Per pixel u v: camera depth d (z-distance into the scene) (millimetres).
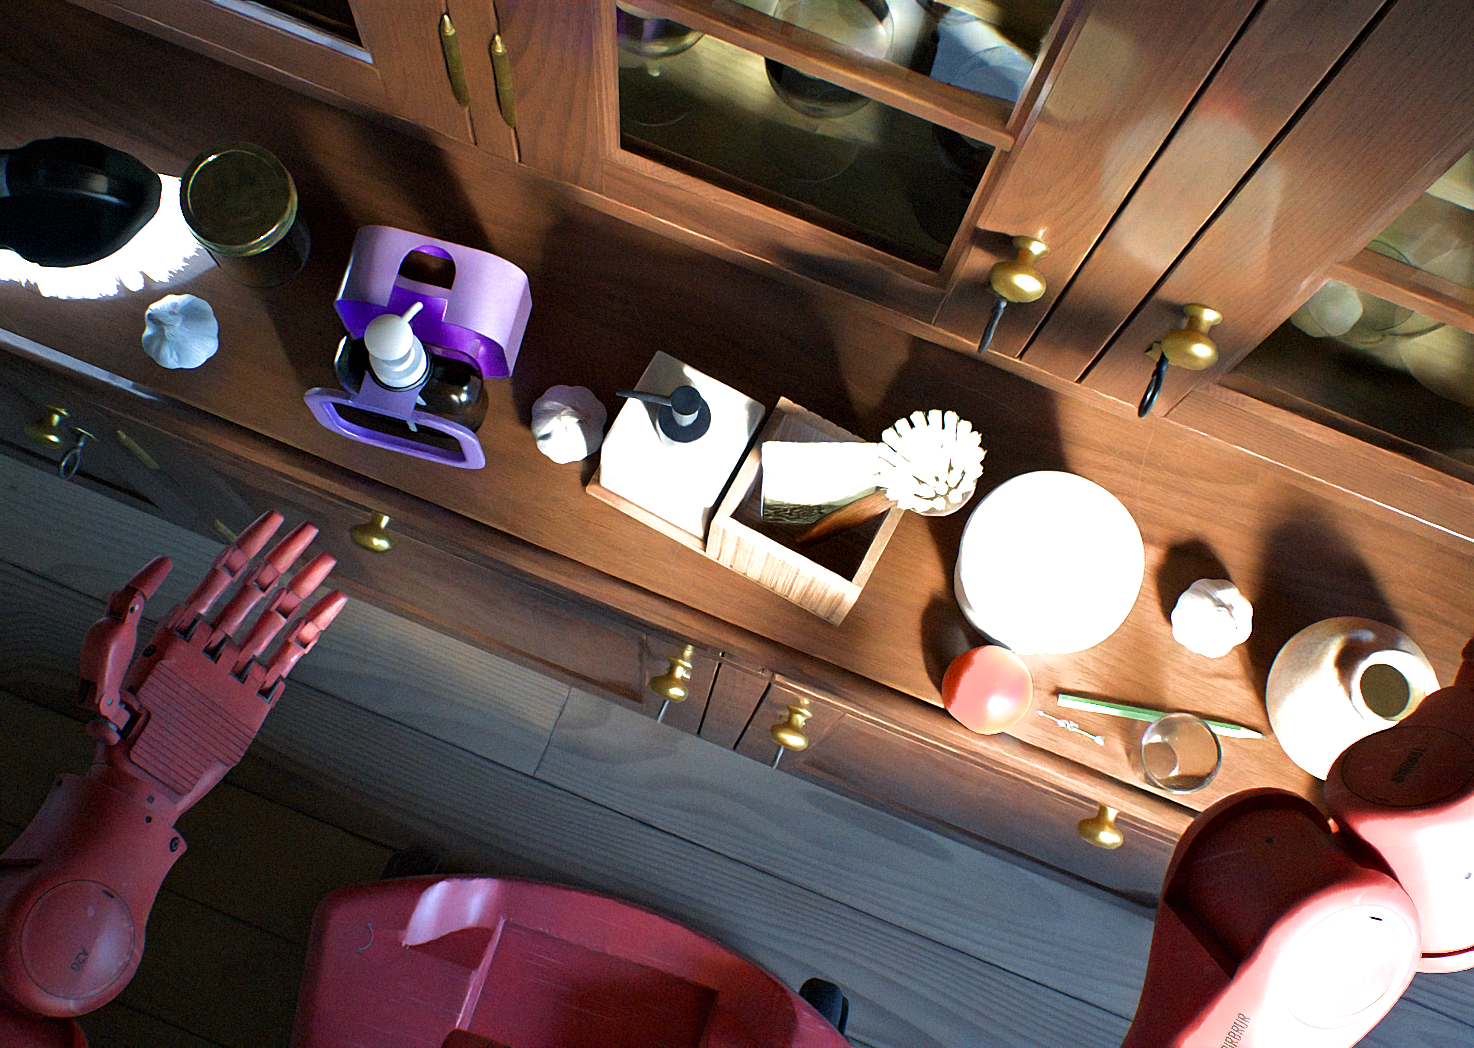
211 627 1080
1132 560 1210
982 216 1079
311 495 1467
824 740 1717
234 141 1318
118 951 973
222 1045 2112
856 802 2190
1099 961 2165
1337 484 1263
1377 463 1201
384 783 2172
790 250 1246
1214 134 888
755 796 2186
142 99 1322
